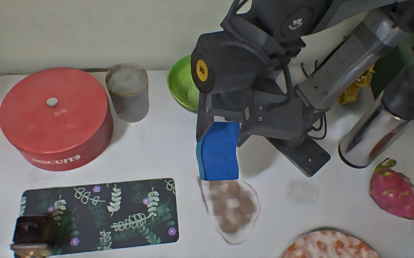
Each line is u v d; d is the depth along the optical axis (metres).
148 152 0.743
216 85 0.415
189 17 0.748
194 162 0.740
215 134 0.591
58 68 0.726
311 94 0.630
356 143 0.707
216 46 0.411
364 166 0.753
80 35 0.757
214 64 0.402
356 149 0.715
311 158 0.757
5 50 0.769
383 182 0.685
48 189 0.680
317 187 0.735
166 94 0.823
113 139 0.751
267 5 0.394
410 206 0.654
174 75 0.788
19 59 0.796
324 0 0.392
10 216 0.651
